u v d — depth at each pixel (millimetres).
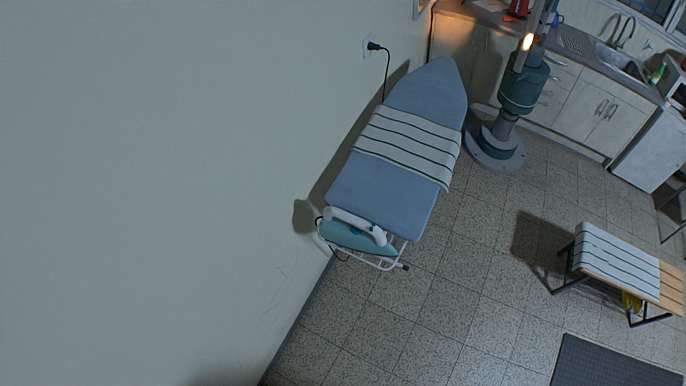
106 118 331
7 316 219
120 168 385
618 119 1476
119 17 281
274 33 594
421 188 988
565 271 1398
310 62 774
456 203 1903
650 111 1228
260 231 878
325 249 1556
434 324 1514
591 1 1320
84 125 301
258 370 1291
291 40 658
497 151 1948
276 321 1278
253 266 911
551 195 1827
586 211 1709
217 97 529
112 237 404
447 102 1205
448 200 1923
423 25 1736
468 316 1505
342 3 783
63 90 251
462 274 1644
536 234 1694
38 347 274
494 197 1887
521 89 1464
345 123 1172
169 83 414
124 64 324
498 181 1951
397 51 1435
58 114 257
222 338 870
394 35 1302
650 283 957
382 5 1041
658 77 1090
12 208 221
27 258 253
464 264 1675
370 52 1122
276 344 1397
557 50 1430
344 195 1010
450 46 1951
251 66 578
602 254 1120
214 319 792
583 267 1116
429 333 1491
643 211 1595
